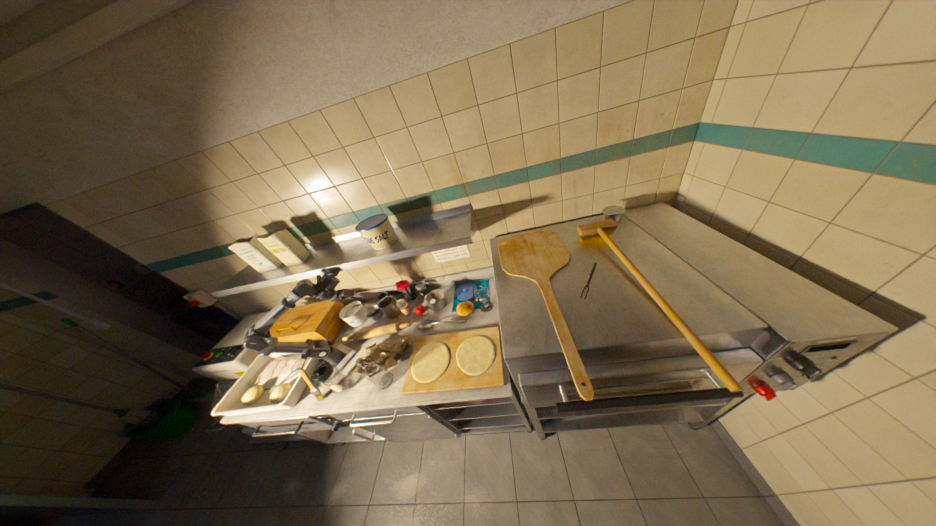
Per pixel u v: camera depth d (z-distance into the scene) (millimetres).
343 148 921
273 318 895
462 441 1424
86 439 1788
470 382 882
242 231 1180
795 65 580
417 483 1316
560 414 1044
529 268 901
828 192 577
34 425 1620
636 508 1046
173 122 856
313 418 1048
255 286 1074
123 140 895
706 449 1138
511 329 706
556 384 647
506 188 1036
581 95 809
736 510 975
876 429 596
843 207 560
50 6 661
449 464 1349
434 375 939
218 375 1307
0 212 1099
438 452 1410
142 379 2105
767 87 646
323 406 976
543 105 828
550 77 776
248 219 1134
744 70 689
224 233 1188
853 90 502
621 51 734
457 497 1227
